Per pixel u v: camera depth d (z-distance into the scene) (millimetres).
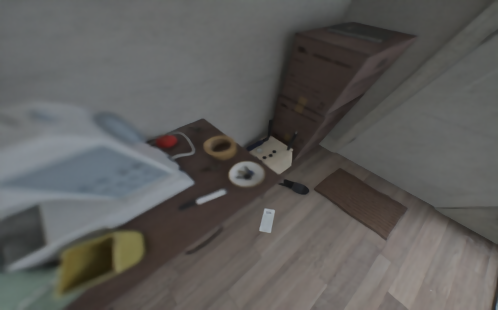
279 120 927
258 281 791
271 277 802
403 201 1086
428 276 817
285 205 1051
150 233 330
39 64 258
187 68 414
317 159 1316
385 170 1116
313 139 942
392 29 579
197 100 519
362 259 860
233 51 458
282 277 803
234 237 919
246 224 967
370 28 520
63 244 263
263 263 840
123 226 338
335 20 628
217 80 505
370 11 584
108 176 228
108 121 202
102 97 348
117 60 314
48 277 271
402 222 994
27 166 154
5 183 153
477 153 682
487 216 837
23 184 164
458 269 840
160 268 292
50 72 272
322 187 1138
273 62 599
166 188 332
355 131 1031
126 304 727
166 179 330
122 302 731
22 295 255
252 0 380
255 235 928
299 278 801
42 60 257
